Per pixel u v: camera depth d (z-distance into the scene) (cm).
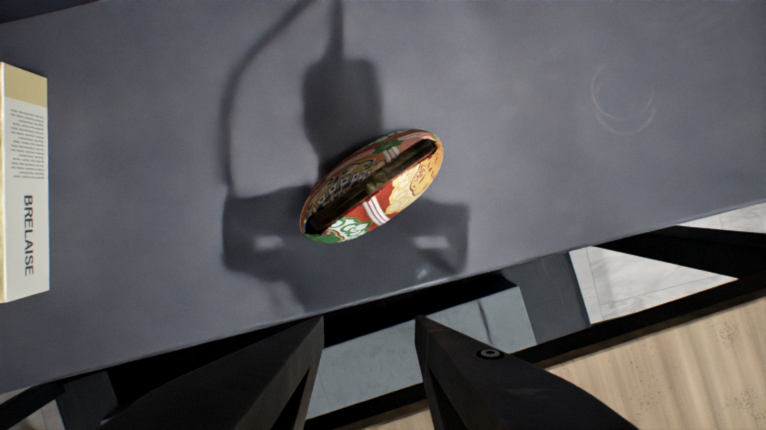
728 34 34.0
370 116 33.4
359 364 86.3
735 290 36.5
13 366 33.0
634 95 33.9
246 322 33.4
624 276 112.9
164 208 33.1
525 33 33.6
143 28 32.9
